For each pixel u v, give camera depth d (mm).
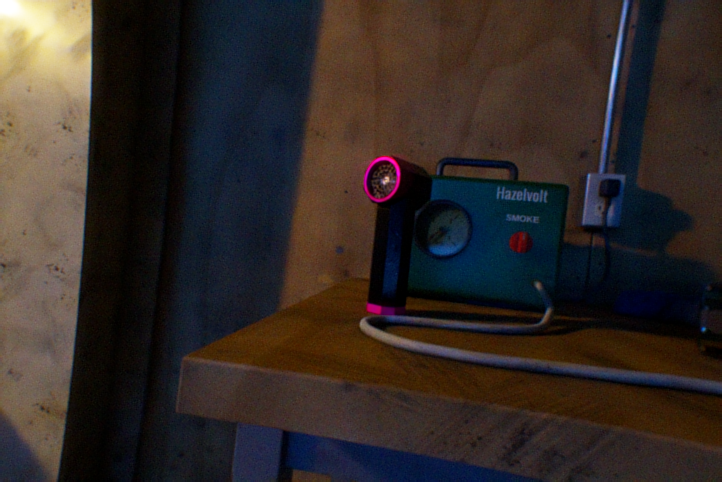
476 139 960
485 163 734
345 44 1008
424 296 678
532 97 941
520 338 433
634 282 907
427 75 978
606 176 860
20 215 848
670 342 514
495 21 955
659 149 901
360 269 1000
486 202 644
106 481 1082
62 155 830
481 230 645
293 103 1028
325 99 1016
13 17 833
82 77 817
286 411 256
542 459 233
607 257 830
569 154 929
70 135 826
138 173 1075
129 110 1041
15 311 856
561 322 574
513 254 638
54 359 847
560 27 934
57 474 852
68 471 993
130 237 1078
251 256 1044
